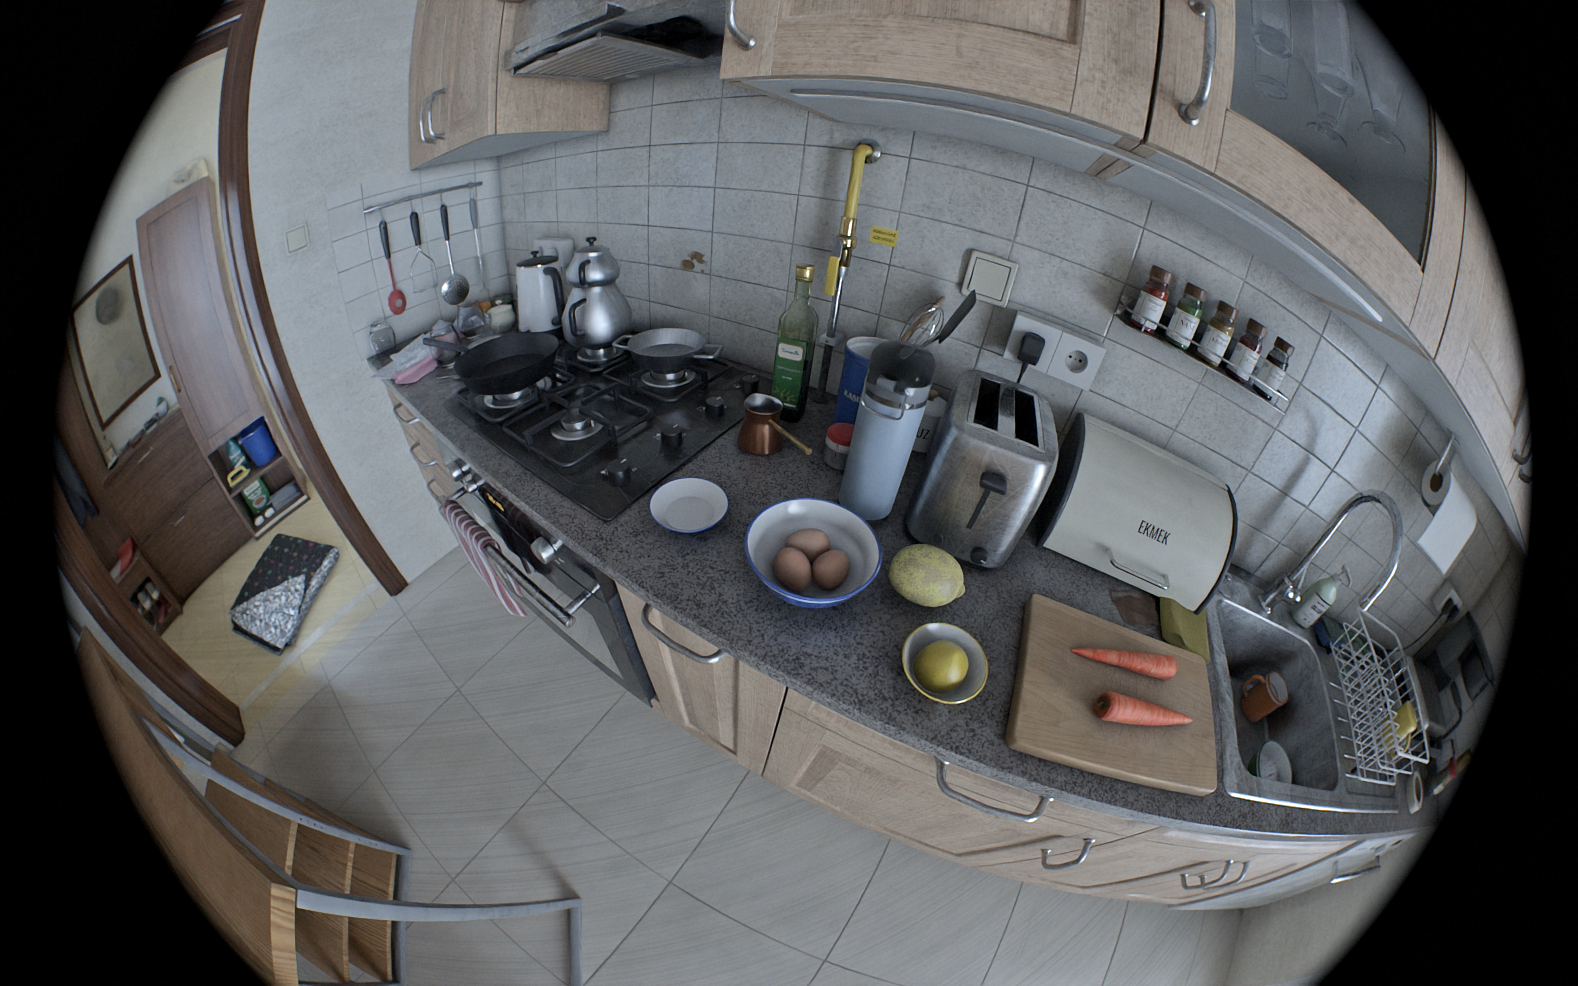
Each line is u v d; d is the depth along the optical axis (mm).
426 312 1041
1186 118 178
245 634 760
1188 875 354
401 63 501
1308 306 325
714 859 814
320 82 319
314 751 636
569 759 962
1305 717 338
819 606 445
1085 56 197
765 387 890
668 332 909
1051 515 581
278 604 906
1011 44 223
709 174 755
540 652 1213
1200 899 398
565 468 619
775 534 539
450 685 1032
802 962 595
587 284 783
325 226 600
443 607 1246
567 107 656
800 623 468
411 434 1025
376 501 1080
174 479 574
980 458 467
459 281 1057
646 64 585
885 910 719
